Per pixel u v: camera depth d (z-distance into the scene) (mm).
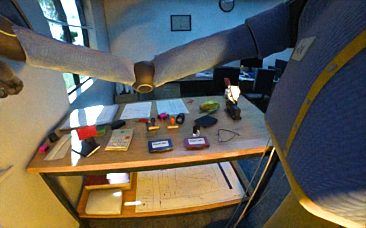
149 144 812
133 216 1110
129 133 900
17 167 674
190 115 1083
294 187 240
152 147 791
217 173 1396
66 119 1185
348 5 195
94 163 736
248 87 3261
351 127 161
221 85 2316
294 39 335
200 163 835
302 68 235
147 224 1359
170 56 482
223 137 852
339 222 187
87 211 1076
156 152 782
